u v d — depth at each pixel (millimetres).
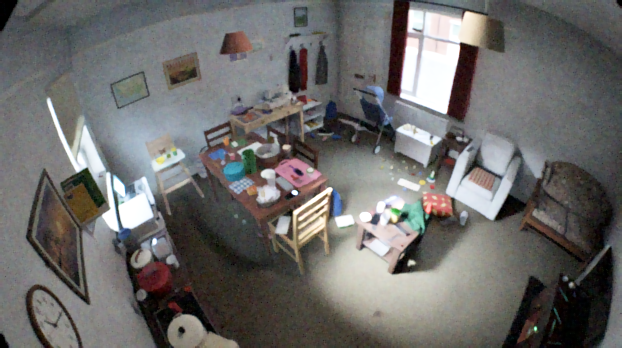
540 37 2010
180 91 3092
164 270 1456
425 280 2369
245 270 2523
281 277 2467
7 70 325
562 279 1489
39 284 381
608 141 1713
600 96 1616
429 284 2328
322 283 2411
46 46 889
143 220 1867
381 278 2429
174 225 2991
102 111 2408
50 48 995
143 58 2501
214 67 3270
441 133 3813
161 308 1362
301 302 2251
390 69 3988
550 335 1138
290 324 2075
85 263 884
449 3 2731
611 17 360
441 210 2989
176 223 3019
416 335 1928
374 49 4099
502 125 3028
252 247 2760
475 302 2098
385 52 3969
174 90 3022
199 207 3255
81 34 1728
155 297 1419
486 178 2965
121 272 1393
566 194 2378
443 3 2795
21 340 149
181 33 2685
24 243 405
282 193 2325
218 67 3312
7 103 383
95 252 1094
